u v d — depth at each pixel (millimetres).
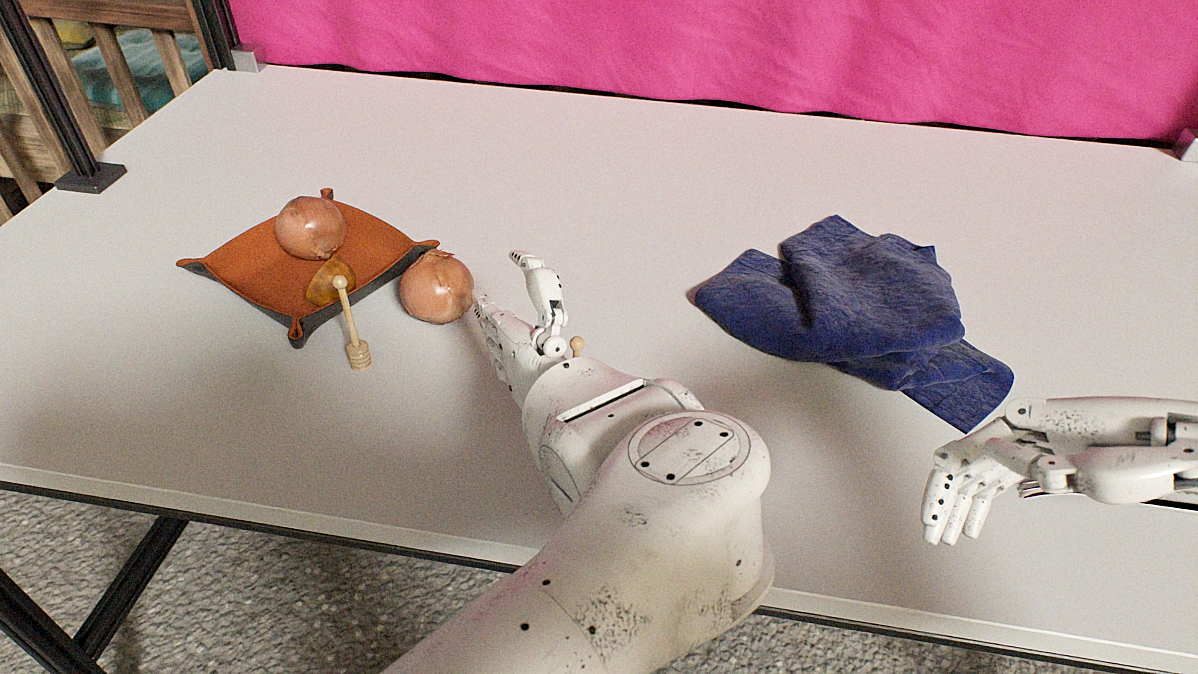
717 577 357
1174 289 834
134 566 1148
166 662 1244
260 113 1105
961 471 407
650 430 401
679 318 775
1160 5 982
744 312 747
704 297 775
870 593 546
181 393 679
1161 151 1084
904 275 767
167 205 912
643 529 342
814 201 956
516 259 570
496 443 644
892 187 988
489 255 851
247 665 1244
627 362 724
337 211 808
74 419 652
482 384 697
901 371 685
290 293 784
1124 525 596
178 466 617
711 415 405
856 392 701
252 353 720
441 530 577
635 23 1108
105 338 731
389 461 626
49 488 656
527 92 1183
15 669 1230
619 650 319
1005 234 909
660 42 1115
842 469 632
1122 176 1025
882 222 923
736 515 353
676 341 748
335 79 1202
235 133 1056
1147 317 796
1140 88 1060
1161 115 1086
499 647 299
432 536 578
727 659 1271
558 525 583
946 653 1289
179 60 1436
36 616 944
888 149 1068
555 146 1050
